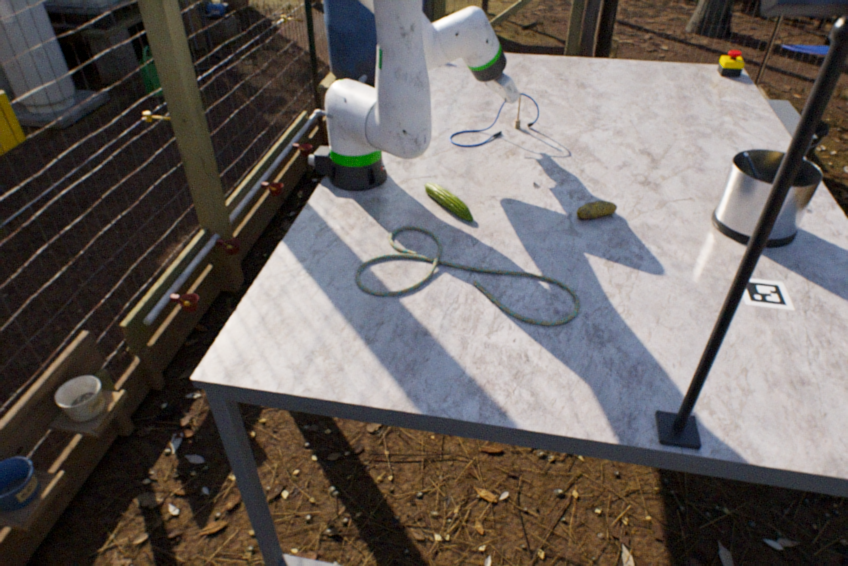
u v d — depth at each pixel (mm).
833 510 1797
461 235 1365
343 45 3271
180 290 2263
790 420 946
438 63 1546
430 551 1690
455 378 1020
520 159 1662
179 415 2094
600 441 918
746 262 715
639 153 1687
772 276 1238
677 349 1072
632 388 1000
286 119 4100
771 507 1806
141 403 2137
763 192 1250
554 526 1761
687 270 1256
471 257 1297
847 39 546
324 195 1512
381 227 1393
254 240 2911
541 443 964
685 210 1445
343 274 1252
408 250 1304
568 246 1328
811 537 1730
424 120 1312
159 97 4452
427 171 1609
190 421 2074
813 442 913
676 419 909
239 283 2642
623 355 1061
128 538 1734
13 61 3813
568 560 1680
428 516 1787
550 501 1825
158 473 1911
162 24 1921
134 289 2651
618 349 1073
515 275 1246
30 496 1469
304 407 1028
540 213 1438
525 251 1314
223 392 1047
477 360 1054
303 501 1830
